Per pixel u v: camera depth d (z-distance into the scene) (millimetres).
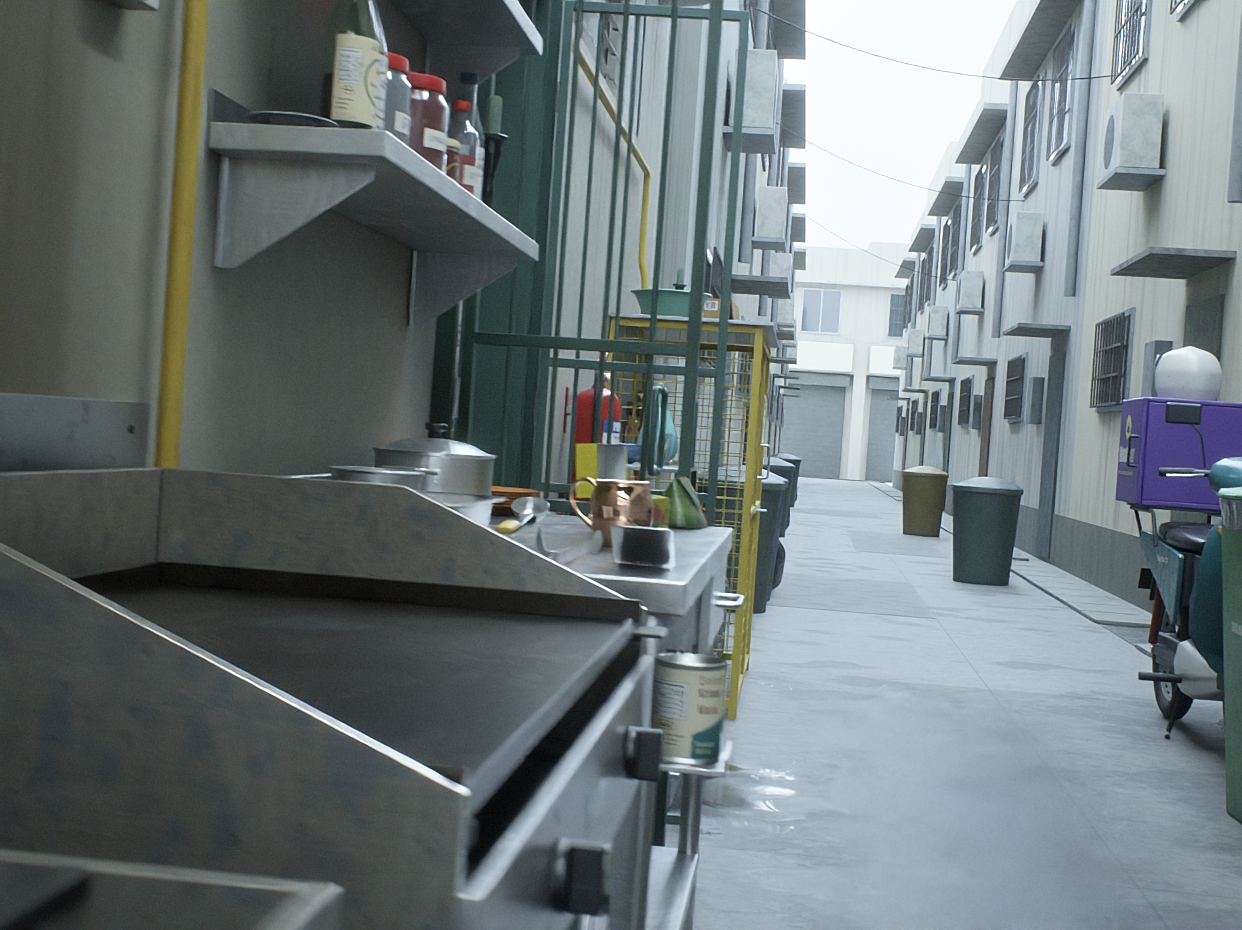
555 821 1045
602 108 5314
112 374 1730
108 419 1709
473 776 850
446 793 800
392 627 1520
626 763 1441
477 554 1722
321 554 1742
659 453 3198
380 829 804
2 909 573
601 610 1696
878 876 3827
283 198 1992
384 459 2532
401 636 1462
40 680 825
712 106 3121
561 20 4170
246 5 2046
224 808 814
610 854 2864
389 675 1237
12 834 827
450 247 2867
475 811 1426
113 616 820
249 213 1997
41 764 825
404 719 1061
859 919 3467
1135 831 4488
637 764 1457
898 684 7004
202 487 1757
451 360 3187
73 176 1608
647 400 3154
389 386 2873
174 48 1832
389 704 1113
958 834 4308
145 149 1773
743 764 5041
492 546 1720
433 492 2206
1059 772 5267
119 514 1660
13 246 1490
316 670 1237
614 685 1705
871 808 4547
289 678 1192
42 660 825
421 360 3095
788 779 4862
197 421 1981
